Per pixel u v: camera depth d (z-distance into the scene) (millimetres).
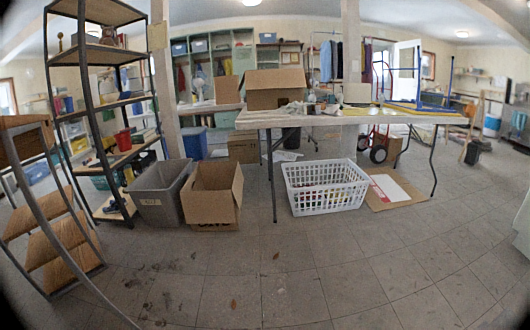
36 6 811
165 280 840
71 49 702
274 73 1221
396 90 4071
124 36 1294
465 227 952
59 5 607
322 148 2687
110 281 756
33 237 629
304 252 1043
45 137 551
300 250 1060
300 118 991
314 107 1046
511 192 1118
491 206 1050
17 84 1547
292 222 1305
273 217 1295
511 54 2072
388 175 1766
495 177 1442
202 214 1145
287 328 627
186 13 2770
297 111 1060
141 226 1247
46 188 1706
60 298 532
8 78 1312
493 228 839
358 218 1275
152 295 738
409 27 3317
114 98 1148
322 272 897
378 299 690
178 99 3894
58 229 760
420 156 2219
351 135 1935
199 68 3641
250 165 2261
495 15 1307
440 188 1468
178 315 660
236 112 3768
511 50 2036
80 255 810
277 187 1767
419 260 836
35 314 359
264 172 2071
